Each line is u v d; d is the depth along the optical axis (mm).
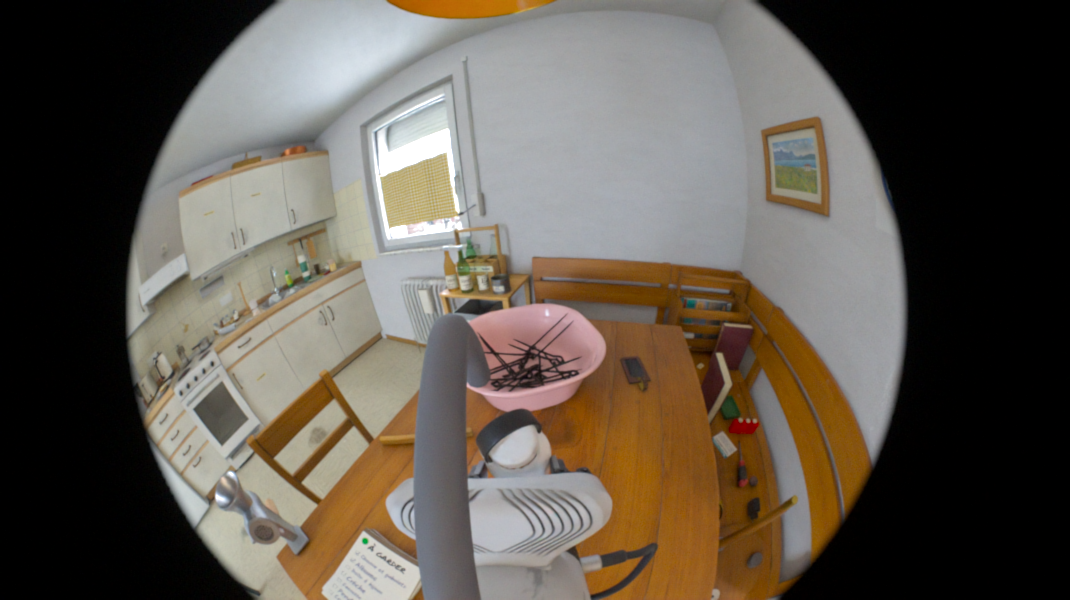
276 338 1267
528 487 75
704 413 449
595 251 1286
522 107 1026
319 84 743
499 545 62
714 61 464
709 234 985
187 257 493
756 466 424
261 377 1102
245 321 1018
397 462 443
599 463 414
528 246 1416
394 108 1284
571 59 790
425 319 1846
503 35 786
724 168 786
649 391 562
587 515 63
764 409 602
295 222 1469
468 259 1469
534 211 1304
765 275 716
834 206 203
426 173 1468
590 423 512
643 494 326
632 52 651
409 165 1485
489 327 775
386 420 1427
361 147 1466
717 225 943
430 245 1752
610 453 430
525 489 74
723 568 182
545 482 78
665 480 338
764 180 595
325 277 1691
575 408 560
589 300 1374
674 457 377
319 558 173
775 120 344
